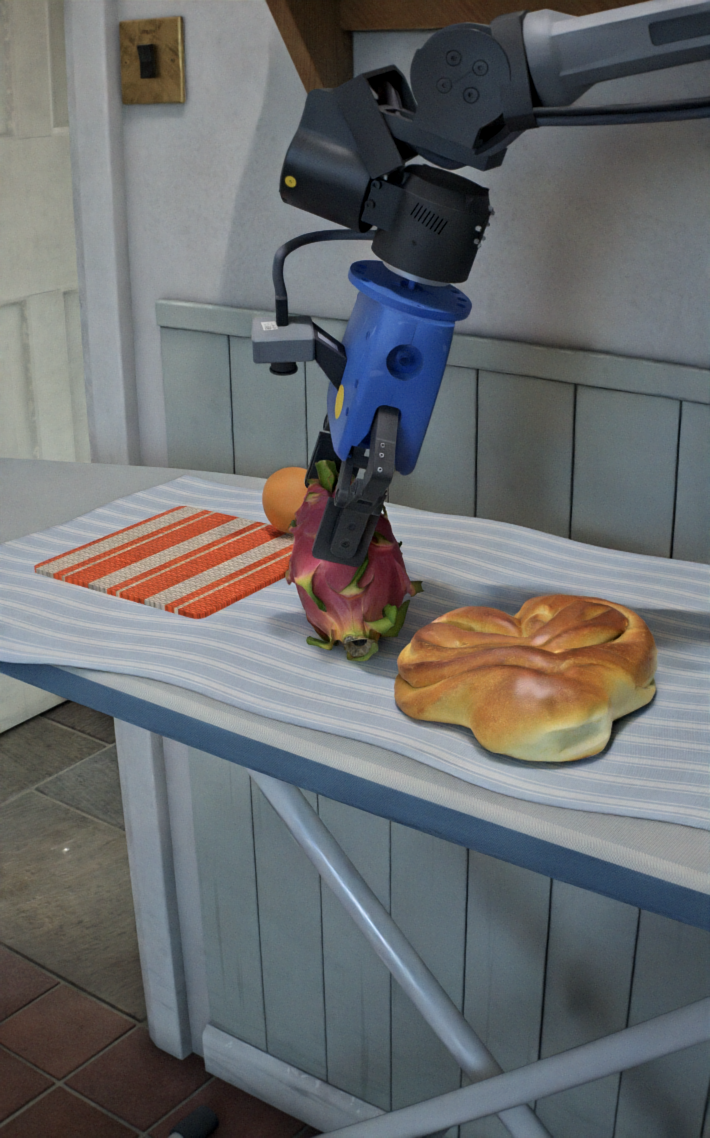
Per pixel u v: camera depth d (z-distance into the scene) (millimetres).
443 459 1217
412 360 767
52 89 2388
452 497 1224
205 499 1139
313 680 811
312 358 782
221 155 1269
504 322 1144
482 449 1189
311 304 1260
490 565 986
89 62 1304
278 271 773
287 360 781
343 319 1238
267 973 1598
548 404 1136
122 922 2040
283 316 785
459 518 1083
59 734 2621
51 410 2551
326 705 779
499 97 693
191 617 901
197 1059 1746
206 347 1348
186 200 1312
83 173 1355
